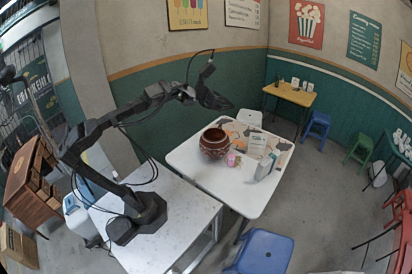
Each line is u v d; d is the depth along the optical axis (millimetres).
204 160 812
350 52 1119
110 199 587
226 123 1084
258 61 1953
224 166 773
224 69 1483
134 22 661
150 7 670
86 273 614
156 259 397
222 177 718
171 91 372
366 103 1241
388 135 849
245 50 1611
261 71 2147
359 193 1107
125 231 429
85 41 475
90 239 804
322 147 1704
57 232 835
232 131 1006
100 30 539
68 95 2008
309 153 1748
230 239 1045
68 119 2174
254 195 626
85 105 630
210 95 468
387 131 908
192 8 867
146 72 898
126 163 997
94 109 683
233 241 1028
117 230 427
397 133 773
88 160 1787
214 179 711
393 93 799
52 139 570
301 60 1741
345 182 1287
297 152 1784
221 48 1312
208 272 825
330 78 1540
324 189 1289
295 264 768
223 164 784
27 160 707
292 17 1439
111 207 554
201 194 627
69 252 715
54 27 1108
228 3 1065
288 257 550
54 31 1158
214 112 1667
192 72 1196
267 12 1603
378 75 922
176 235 480
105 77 660
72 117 2238
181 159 824
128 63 775
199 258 826
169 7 747
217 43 1246
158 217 530
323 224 985
